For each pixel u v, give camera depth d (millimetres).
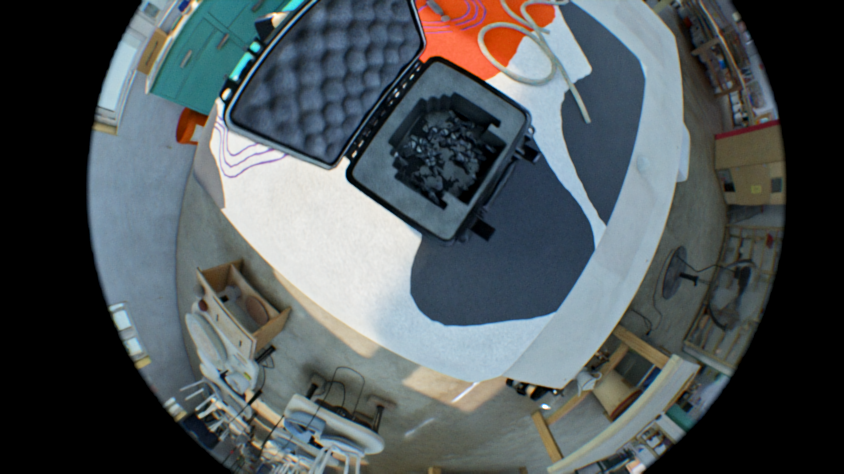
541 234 349
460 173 337
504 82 358
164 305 788
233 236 1129
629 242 354
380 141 283
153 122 528
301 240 342
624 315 1133
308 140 217
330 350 1111
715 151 1179
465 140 339
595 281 350
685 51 1266
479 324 343
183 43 367
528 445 1063
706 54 974
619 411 513
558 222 350
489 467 1036
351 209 348
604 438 356
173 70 401
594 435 1045
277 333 1029
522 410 1097
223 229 1129
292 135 185
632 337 899
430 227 280
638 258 353
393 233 347
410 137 339
